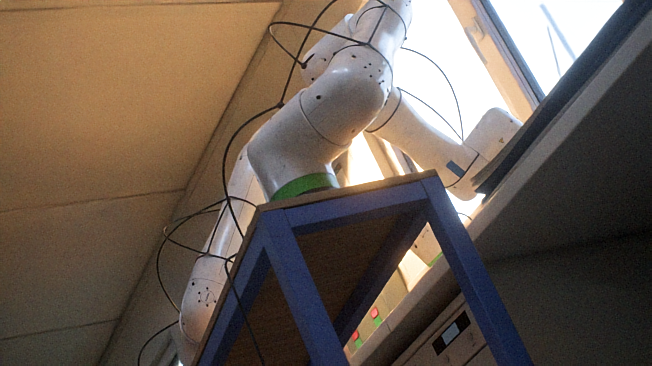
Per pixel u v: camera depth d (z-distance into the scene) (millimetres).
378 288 2133
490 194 2105
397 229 1979
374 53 1975
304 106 1937
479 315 1776
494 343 1749
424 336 2353
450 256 1826
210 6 3735
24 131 3929
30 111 3843
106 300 5388
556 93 1898
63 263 4890
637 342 2265
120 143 4253
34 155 4083
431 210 1856
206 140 4490
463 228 1838
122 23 3640
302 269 1703
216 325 2047
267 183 1969
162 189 4684
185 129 4356
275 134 1966
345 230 1930
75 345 5701
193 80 4091
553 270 2288
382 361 2518
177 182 4685
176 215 4878
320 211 1777
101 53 3731
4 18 3360
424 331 2352
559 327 2201
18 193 4258
